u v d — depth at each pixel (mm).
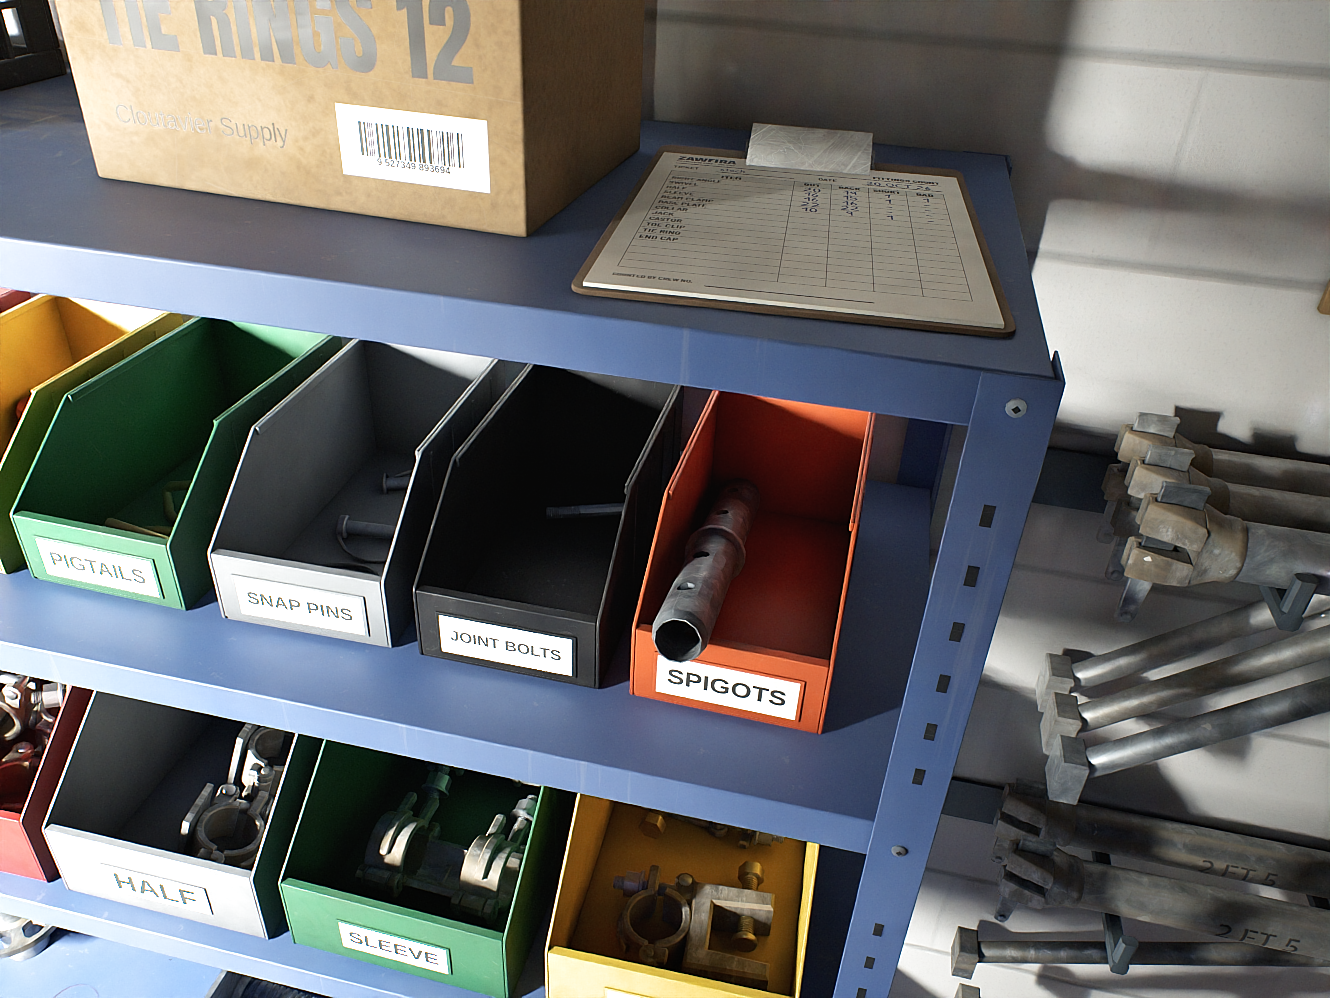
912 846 650
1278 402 893
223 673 739
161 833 1022
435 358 938
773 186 701
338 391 912
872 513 960
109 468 877
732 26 832
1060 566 1027
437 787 1040
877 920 695
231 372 1000
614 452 949
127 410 886
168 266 550
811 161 745
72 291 573
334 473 928
